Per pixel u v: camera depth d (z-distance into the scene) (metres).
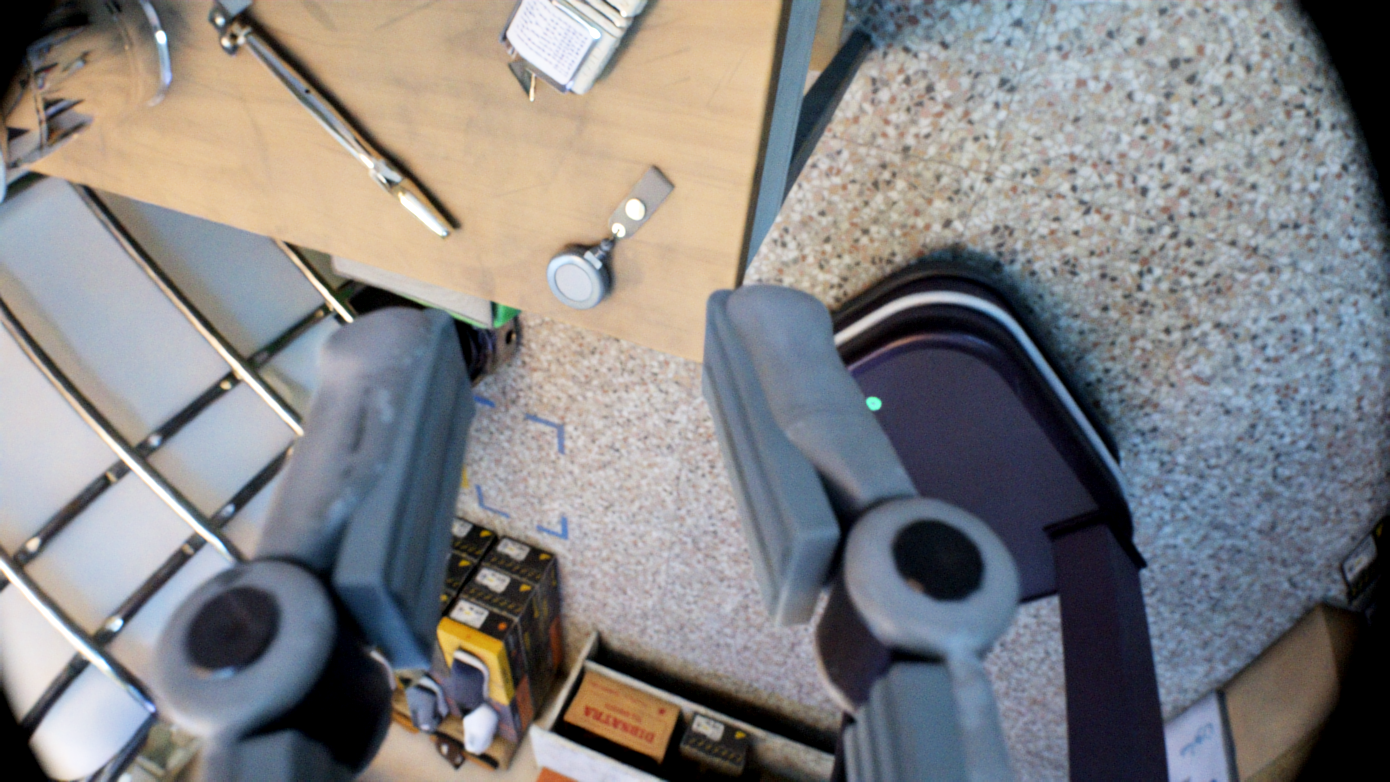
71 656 0.685
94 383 0.806
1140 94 0.778
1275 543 1.083
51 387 0.761
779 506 0.052
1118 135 0.818
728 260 0.288
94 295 0.836
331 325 1.111
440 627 1.756
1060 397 0.884
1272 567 1.114
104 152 0.402
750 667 1.980
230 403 0.943
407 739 2.265
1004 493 0.912
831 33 0.738
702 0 0.227
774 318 0.066
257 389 0.953
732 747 1.934
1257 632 1.217
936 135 0.909
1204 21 0.697
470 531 2.010
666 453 1.521
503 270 0.339
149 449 0.827
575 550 1.922
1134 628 0.762
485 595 1.844
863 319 0.930
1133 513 1.164
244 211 0.384
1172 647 1.329
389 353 0.061
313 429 0.055
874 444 0.055
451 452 0.066
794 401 0.058
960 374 0.825
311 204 0.360
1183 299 0.909
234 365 0.938
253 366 0.974
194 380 0.912
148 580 0.772
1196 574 1.192
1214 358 0.941
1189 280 0.890
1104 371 1.025
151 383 0.865
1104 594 0.780
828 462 0.053
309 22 0.287
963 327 0.801
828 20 0.731
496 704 1.958
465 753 2.166
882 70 0.883
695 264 0.296
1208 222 0.834
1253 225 0.811
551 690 2.468
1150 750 0.641
